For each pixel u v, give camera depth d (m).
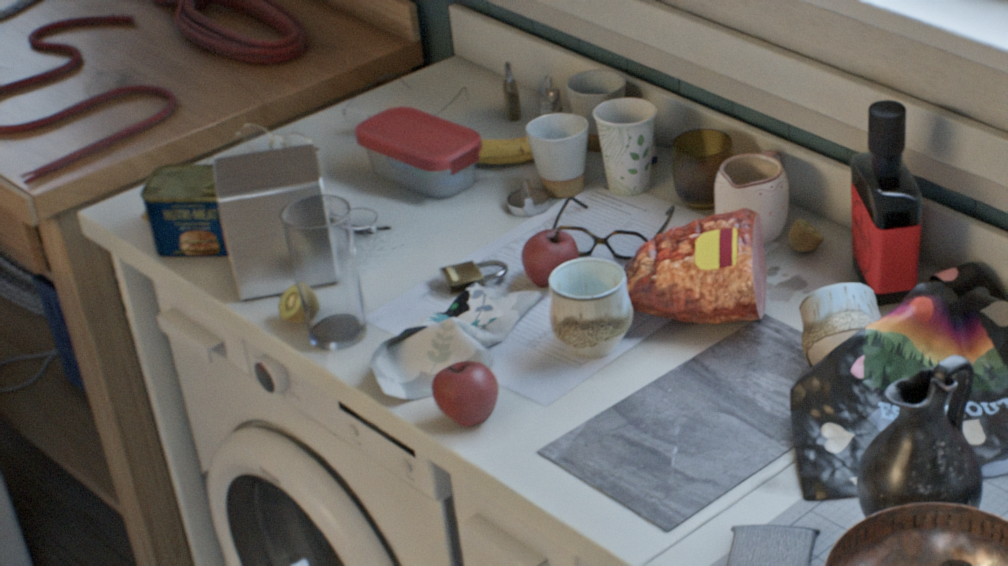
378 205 2.312
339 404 2.159
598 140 2.409
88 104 2.577
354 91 2.698
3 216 2.518
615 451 1.870
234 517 2.490
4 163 2.447
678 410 1.928
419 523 2.161
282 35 2.779
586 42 2.503
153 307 2.435
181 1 2.817
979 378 1.961
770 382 1.968
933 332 1.956
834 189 2.228
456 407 1.882
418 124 2.360
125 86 2.612
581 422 1.917
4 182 2.404
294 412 2.274
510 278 2.158
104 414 2.644
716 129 2.336
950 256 2.137
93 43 2.767
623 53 2.453
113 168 2.445
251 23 2.818
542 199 2.290
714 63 2.303
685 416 1.919
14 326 3.354
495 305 2.082
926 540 1.643
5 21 2.842
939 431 1.643
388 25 2.776
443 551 2.149
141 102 2.595
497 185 2.351
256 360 2.226
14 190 2.385
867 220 2.051
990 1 1.976
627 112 2.318
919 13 1.953
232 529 2.503
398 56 2.734
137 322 2.425
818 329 1.915
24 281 3.415
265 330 2.076
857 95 2.147
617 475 1.837
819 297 1.931
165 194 2.174
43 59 2.722
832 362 1.881
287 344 2.051
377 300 2.124
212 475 2.439
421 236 2.246
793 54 2.211
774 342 2.032
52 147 2.484
